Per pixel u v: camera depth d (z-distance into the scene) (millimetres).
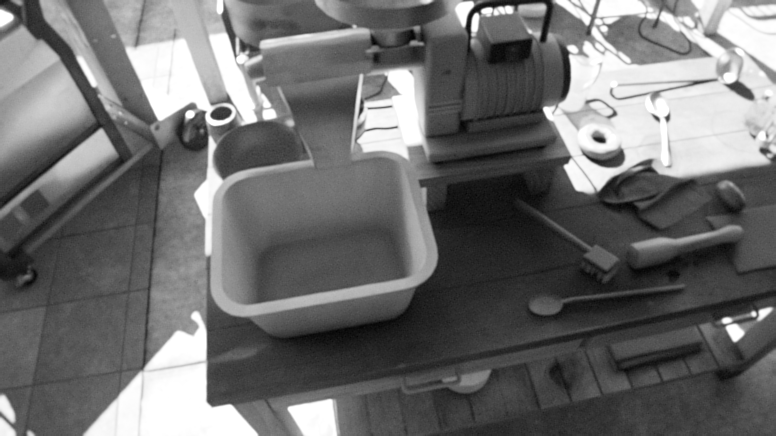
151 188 2224
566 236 1094
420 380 1102
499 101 1011
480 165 1094
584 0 2966
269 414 1112
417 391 1047
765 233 1124
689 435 1604
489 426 1640
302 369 975
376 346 999
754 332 1513
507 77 989
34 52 1639
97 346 1813
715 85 1408
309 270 1093
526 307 1040
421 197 960
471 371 1117
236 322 1032
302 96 993
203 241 2062
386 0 937
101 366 1771
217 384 961
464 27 955
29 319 1875
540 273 1082
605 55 2677
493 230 1146
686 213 1160
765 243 1109
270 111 2478
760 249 1100
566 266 1092
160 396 1710
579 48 2712
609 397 1682
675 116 1340
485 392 1534
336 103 990
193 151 2342
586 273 1080
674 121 1329
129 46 2806
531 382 1555
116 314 1884
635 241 1123
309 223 1112
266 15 2278
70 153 1901
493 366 1119
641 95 1386
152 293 1932
